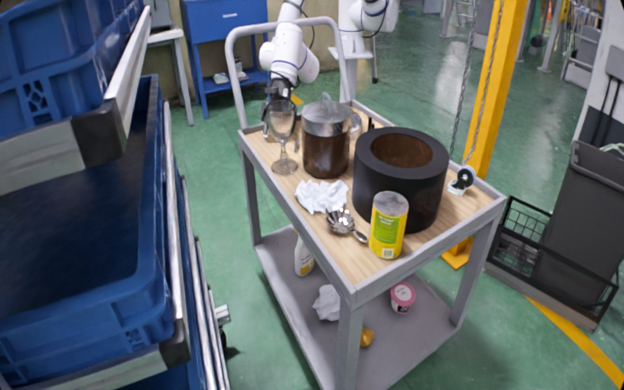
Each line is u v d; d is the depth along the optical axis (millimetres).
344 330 660
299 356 1186
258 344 1225
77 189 467
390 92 3360
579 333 1183
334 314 1059
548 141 2514
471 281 938
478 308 1322
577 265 1142
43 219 411
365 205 753
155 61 2902
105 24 258
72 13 176
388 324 1065
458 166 924
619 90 1952
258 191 2008
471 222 742
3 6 1984
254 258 1571
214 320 947
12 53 141
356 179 767
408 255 658
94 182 481
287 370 1145
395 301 1072
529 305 1315
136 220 409
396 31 5989
